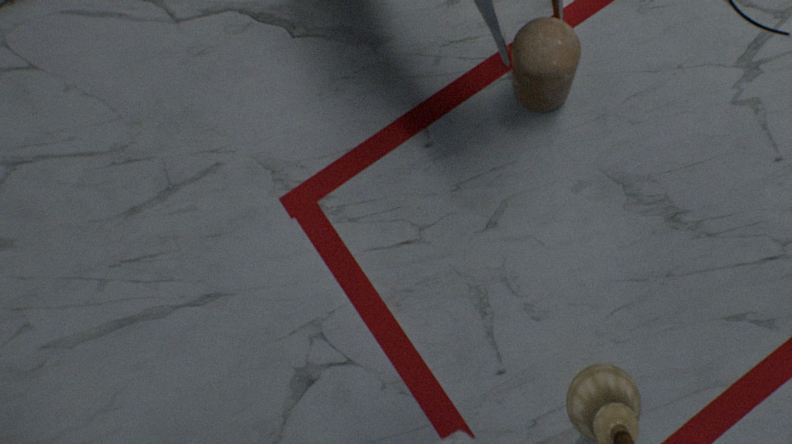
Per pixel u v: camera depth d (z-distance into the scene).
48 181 0.419
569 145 0.423
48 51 0.442
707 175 0.417
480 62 0.439
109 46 0.443
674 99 0.431
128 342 0.393
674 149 0.422
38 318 0.398
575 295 0.398
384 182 0.417
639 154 0.421
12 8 0.450
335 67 0.439
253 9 0.450
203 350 0.391
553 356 0.388
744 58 0.438
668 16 0.447
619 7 0.449
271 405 0.383
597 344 0.390
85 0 0.452
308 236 0.408
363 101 0.432
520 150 0.422
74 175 0.420
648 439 0.376
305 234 0.409
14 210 0.415
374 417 0.380
